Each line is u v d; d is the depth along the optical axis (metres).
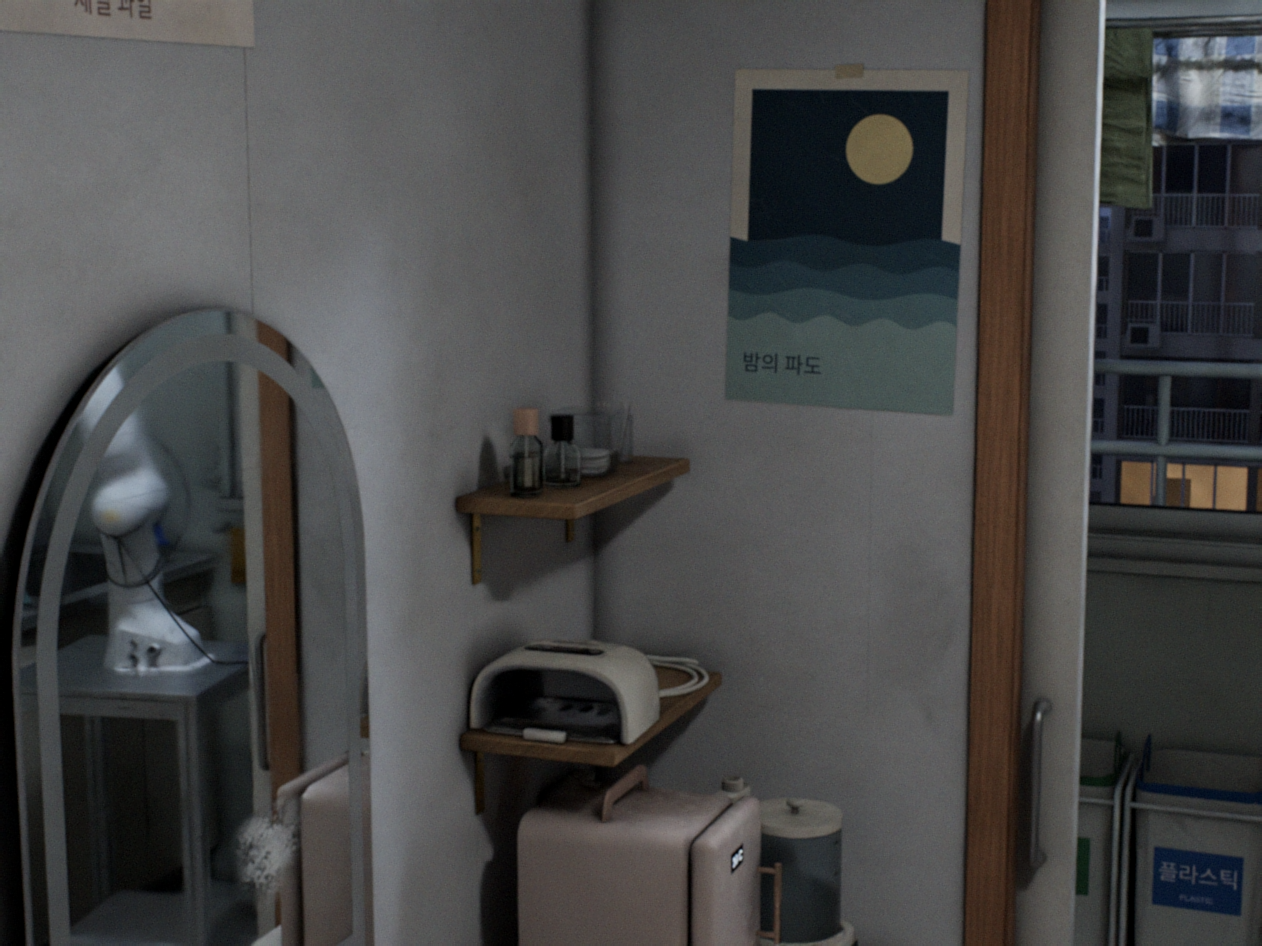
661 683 2.479
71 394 1.558
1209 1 3.855
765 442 2.505
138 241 1.630
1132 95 3.091
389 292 2.044
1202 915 3.825
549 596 2.483
